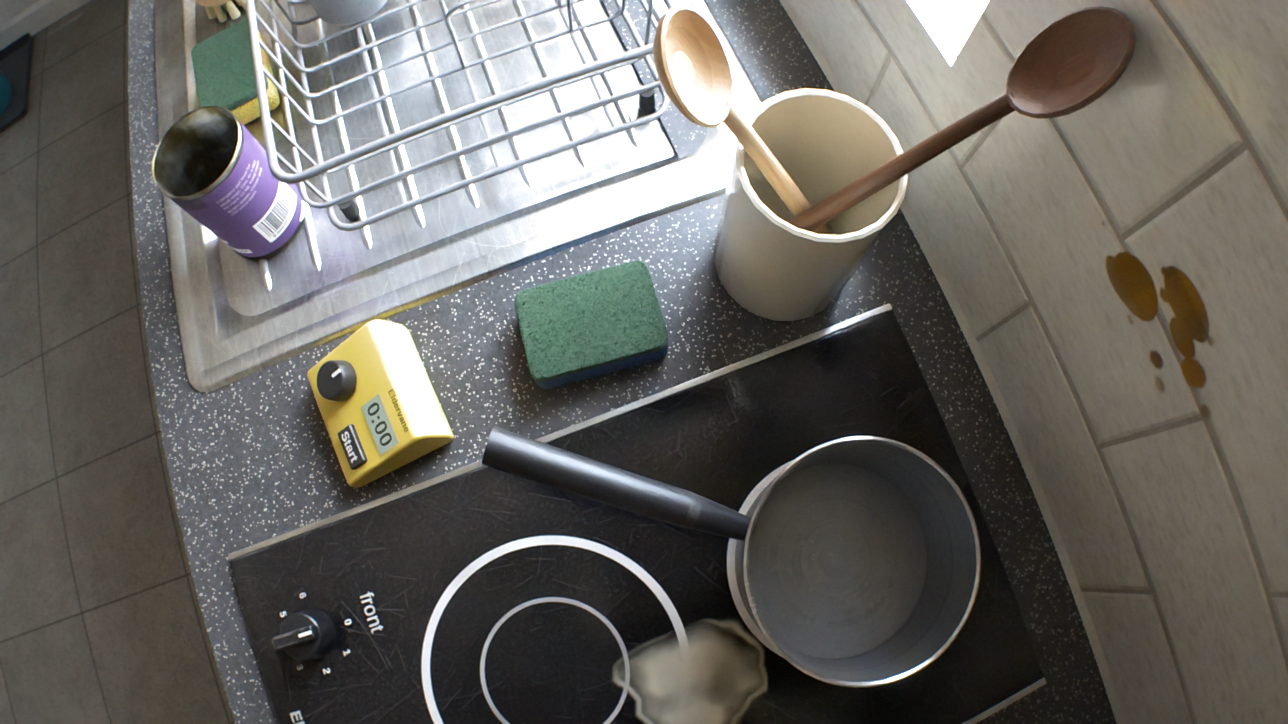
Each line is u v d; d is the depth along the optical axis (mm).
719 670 445
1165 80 252
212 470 484
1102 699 438
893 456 424
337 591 458
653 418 486
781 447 481
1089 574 437
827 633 445
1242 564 289
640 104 546
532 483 476
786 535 461
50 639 1294
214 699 1275
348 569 462
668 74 293
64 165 1594
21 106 1653
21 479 1385
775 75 560
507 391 497
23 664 1276
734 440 482
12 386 1442
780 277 431
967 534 399
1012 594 453
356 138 554
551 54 571
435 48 545
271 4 508
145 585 1331
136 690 1274
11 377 1447
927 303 511
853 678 382
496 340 506
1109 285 339
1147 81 262
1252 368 257
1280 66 193
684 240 524
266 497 480
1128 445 363
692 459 479
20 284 1509
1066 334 391
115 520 1364
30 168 1597
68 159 1598
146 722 1257
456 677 445
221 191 432
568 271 518
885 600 450
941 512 427
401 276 516
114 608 1317
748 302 492
